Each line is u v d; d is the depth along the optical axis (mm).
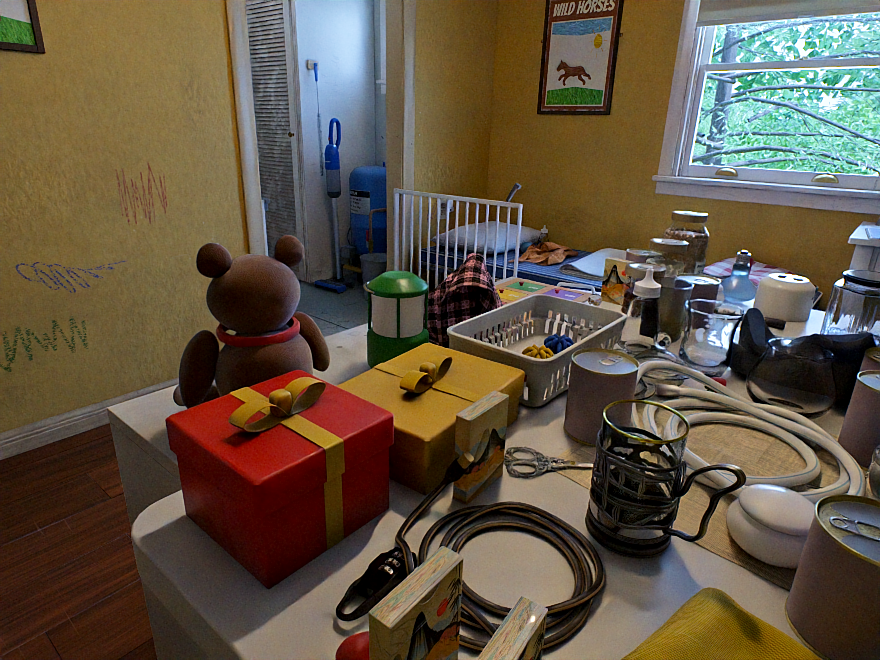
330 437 441
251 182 2268
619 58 2832
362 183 3673
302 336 738
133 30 1829
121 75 1834
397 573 421
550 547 474
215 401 494
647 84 2777
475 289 957
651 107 2791
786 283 1062
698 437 651
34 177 1720
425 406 570
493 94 3352
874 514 386
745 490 480
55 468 1791
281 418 466
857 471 552
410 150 2919
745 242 2666
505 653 275
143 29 1851
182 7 1926
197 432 445
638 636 393
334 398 506
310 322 745
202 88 2043
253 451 421
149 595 855
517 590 429
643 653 354
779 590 436
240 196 2262
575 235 3231
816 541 378
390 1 2699
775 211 2555
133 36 1833
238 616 399
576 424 630
